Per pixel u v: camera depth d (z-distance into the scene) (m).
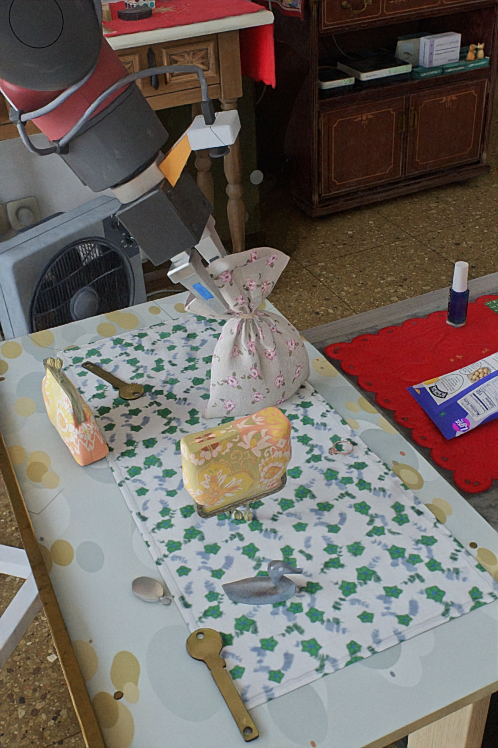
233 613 0.636
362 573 0.660
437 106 2.710
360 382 1.020
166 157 0.665
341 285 2.428
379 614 0.627
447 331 1.104
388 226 2.732
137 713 0.572
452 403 0.952
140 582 0.660
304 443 0.795
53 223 1.949
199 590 0.656
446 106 2.725
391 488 0.738
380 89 2.593
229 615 0.634
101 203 2.029
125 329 0.988
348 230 2.725
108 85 0.624
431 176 2.843
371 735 0.549
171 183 0.679
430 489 0.735
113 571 0.679
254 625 0.625
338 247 2.629
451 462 0.891
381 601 0.637
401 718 0.557
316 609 0.634
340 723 0.557
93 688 0.590
